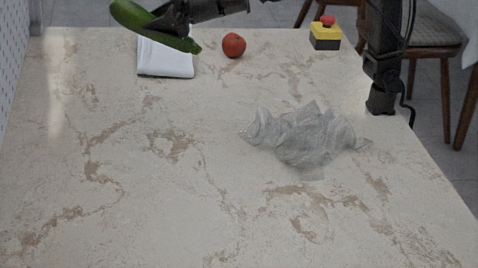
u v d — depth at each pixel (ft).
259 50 5.623
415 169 4.253
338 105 4.902
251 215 3.732
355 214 3.810
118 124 4.449
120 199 3.767
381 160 4.313
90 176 3.931
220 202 3.812
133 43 5.555
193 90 4.933
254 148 4.322
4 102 4.280
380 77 4.597
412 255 3.545
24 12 5.255
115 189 3.842
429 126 9.916
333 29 5.676
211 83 5.049
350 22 13.224
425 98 10.677
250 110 4.742
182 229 3.586
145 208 3.715
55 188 3.808
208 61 5.369
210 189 3.910
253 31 5.960
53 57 5.224
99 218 3.613
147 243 3.471
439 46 8.729
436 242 3.652
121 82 4.956
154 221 3.626
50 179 3.877
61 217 3.596
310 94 5.016
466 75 11.527
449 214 3.876
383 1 4.297
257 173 4.085
